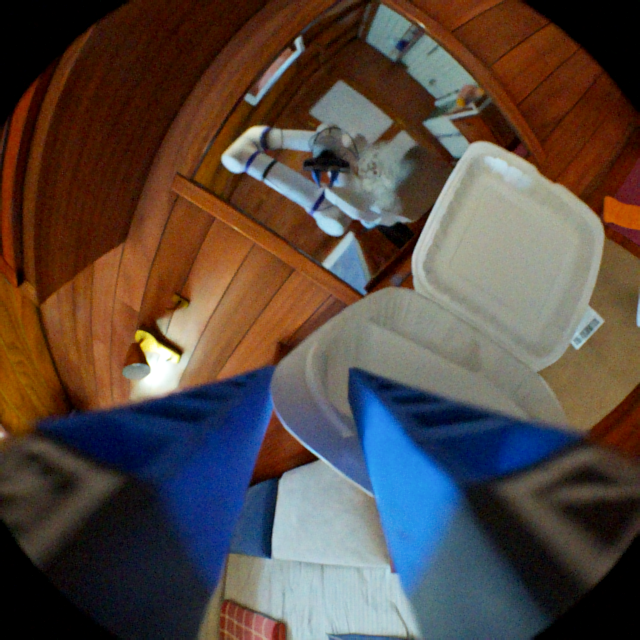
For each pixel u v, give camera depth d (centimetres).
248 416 5.2
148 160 29.3
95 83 8.4
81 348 60.6
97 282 45.4
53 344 60.6
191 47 15.0
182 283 46.7
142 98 16.8
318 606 43.9
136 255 42.2
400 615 28.8
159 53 12.0
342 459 6.4
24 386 46.5
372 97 26.0
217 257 43.5
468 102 24.3
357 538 46.1
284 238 40.6
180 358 58.6
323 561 49.5
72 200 17.8
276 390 7.9
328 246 41.5
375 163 32.7
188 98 25.0
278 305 50.2
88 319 52.6
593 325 24.4
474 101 23.9
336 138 30.4
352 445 6.8
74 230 21.5
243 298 49.2
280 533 65.6
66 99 6.7
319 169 33.5
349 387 9.2
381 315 18.7
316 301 49.6
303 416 7.4
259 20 16.9
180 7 7.0
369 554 41.6
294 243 41.1
